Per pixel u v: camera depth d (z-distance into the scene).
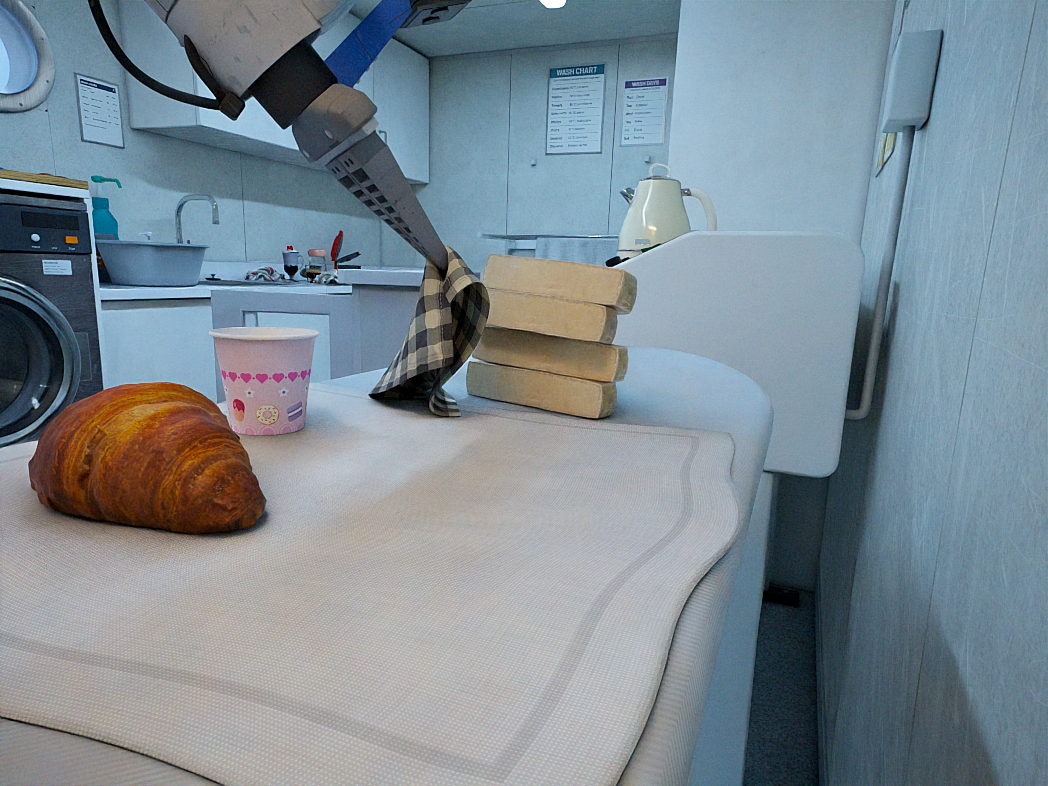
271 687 0.177
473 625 0.210
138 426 0.281
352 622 0.209
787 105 2.012
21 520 0.281
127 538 0.265
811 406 1.042
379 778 0.147
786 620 2.027
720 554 0.268
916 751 0.573
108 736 0.158
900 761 0.633
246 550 0.258
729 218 2.123
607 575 0.247
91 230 1.865
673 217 1.503
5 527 0.274
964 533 0.491
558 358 0.524
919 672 0.590
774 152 2.045
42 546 0.254
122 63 0.434
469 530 0.284
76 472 0.276
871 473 1.072
